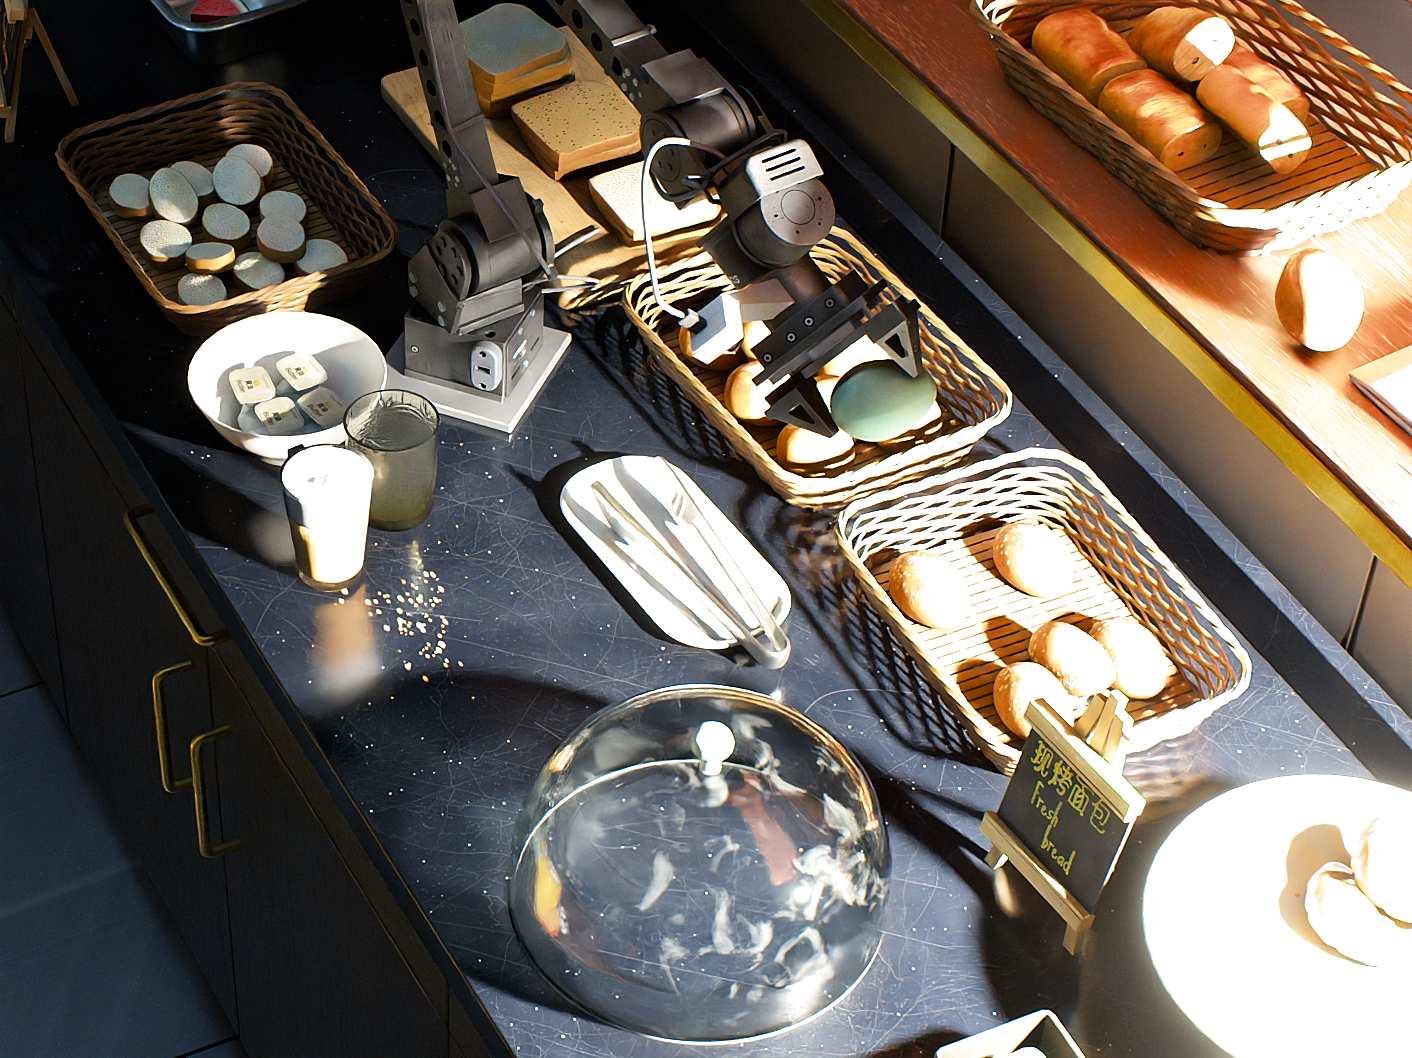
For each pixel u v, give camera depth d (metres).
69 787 3.553
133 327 2.761
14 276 2.868
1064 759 2.115
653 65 2.187
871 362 2.162
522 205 2.541
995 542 2.458
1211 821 2.122
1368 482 1.771
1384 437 1.801
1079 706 2.343
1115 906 2.195
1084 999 2.132
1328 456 1.791
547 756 2.340
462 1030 2.341
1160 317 1.914
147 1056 3.249
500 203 2.483
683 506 2.538
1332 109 2.031
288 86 3.041
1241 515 2.395
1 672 3.700
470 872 2.255
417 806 2.308
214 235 2.825
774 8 2.888
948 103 2.090
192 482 2.598
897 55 2.136
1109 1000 2.129
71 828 3.504
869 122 2.783
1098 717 2.097
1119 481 2.511
